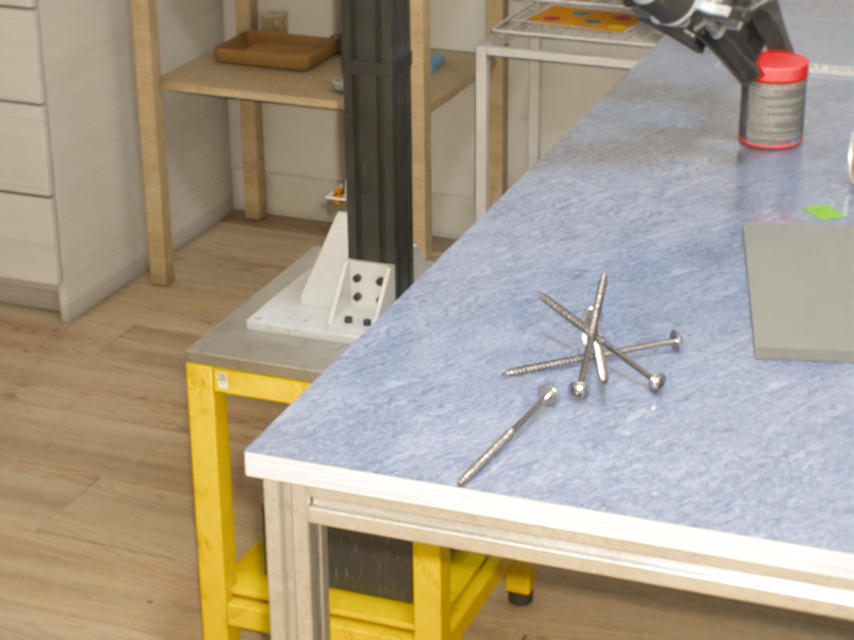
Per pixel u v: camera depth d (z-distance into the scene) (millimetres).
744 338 1664
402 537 1462
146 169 3576
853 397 1552
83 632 2533
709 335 1671
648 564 1398
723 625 2535
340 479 1450
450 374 1600
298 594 1518
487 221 1943
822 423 1509
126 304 3579
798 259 1804
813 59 2501
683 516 1372
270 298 2359
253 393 2205
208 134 3898
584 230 1917
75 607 2591
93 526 2797
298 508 1486
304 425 1513
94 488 2905
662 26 2094
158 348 3390
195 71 3588
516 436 1492
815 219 1940
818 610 1358
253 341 2238
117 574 2670
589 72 3649
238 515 2823
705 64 2484
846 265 1789
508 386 1577
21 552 2729
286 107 3932
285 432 1502
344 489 1452
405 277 2287
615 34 3601
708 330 1681
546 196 2012
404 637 2265
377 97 2182
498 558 2433
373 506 1460
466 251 1865
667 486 1414
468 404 1546
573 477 1428
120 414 3143
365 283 2265
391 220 2227
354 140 2213
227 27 3916
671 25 2024
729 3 2180
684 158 2126
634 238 1894
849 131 2212
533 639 2508
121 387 3240
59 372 3299
